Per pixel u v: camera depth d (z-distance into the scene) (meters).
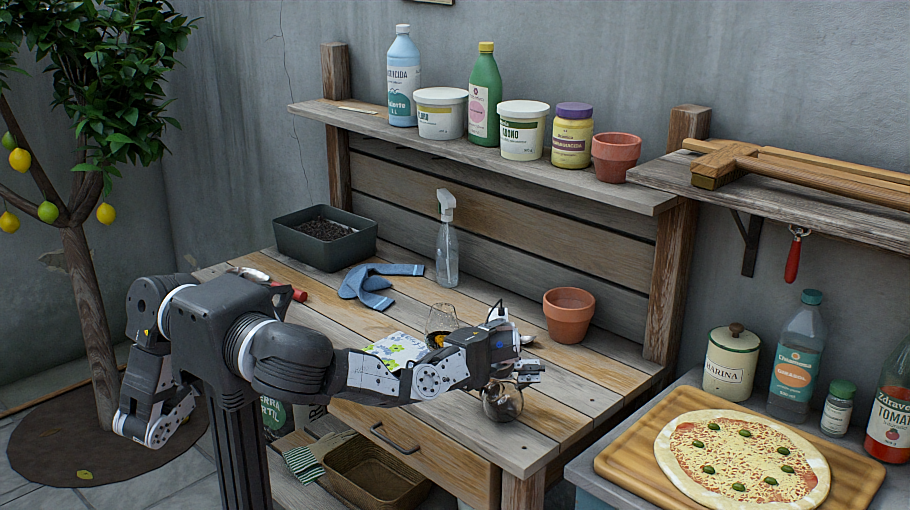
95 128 2.165
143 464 2.731
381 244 2.369
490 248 2.075
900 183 1.300
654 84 1.632
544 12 1.773
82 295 2.641
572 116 1.651
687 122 1.528
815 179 1.203
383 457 2.384
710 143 1.431
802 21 1.393
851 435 1.497
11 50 2.024
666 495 1.308
